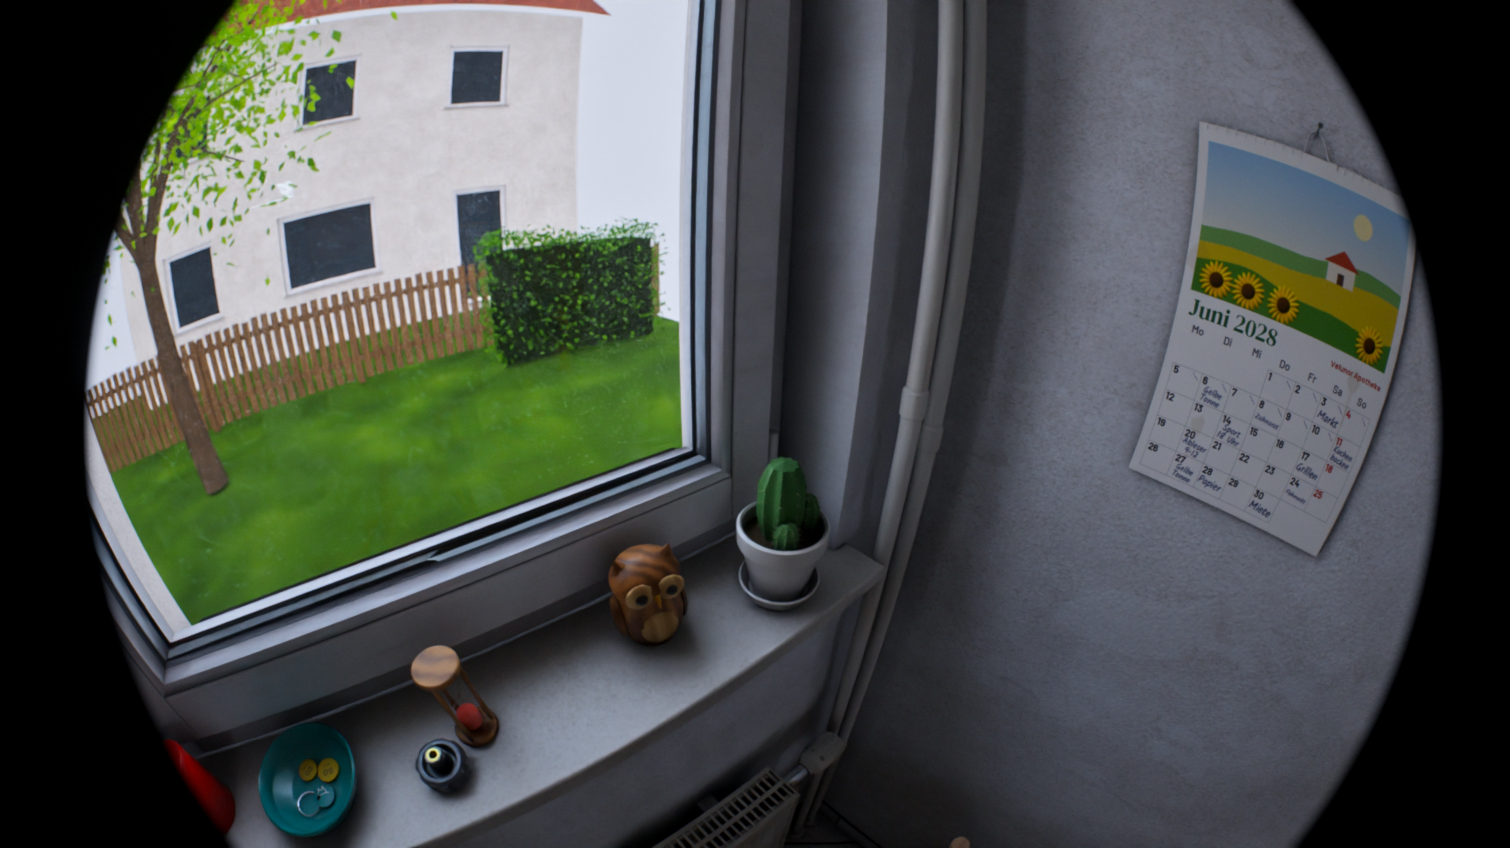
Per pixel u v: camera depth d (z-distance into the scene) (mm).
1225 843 264
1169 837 344
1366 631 164
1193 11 183
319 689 230
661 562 375
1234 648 302
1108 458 400
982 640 572
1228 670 306
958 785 665
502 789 249
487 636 364
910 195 405
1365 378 167
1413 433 127
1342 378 188
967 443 527
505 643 379
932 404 483
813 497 443
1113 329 367
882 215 386
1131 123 284
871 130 354
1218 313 277
